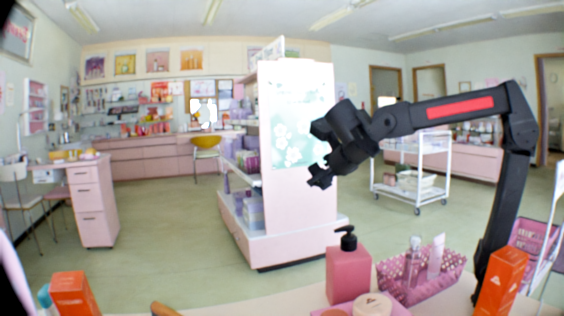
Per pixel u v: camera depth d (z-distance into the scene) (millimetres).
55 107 2832
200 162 4834
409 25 4432
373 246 2027
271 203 1663
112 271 1538
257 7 3639
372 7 3683
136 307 1209
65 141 3142
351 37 5479
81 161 1741
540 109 3738
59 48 2785
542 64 3685
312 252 1832
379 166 5083
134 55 4287
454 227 2165
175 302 1326
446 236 2021
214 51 4889
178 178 4594
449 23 3995
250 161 1815
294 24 4560
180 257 1883
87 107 4147
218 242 2183
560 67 4837
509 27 3612
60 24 2611
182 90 4897
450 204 2753
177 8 3272
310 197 1765
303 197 1745
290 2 3521
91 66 3950
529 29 3426
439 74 8776
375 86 8256
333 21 4421
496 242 409
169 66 4586
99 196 1794
